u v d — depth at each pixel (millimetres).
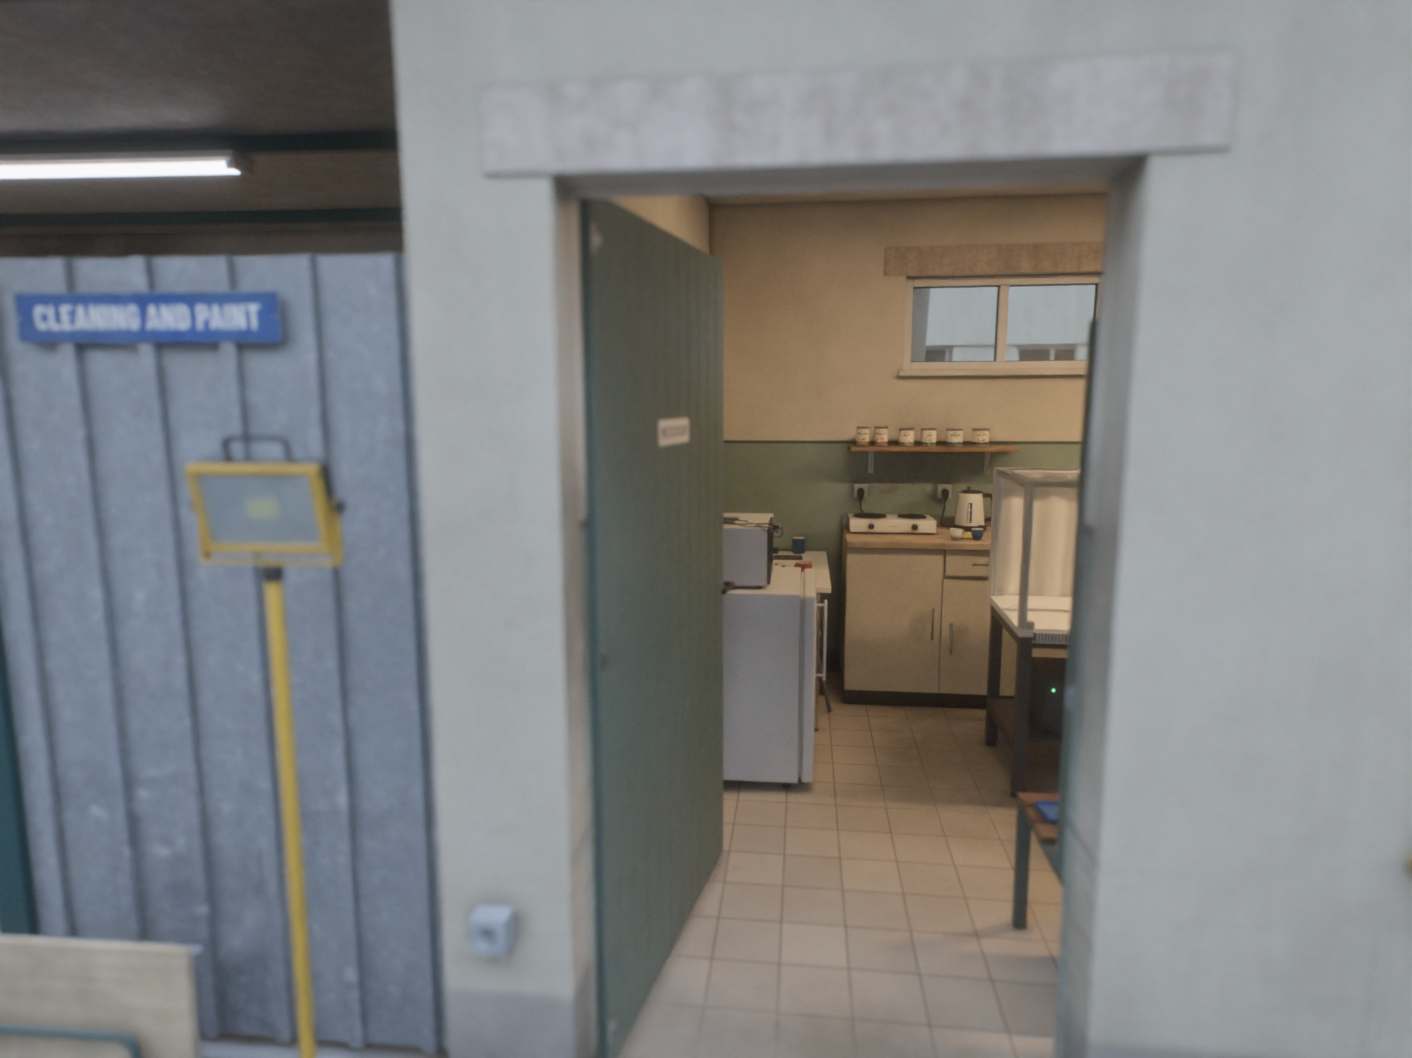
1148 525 1542
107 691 2066
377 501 1939
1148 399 1510
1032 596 3971
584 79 1536
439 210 1601
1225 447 1508
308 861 2099
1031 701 3798
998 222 4661
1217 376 1492
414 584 1945
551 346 1615
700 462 2644
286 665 1665
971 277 4799
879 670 4518
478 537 1689
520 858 1784
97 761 2122
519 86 1545
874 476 4940
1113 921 1660
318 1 2140
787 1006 2345
